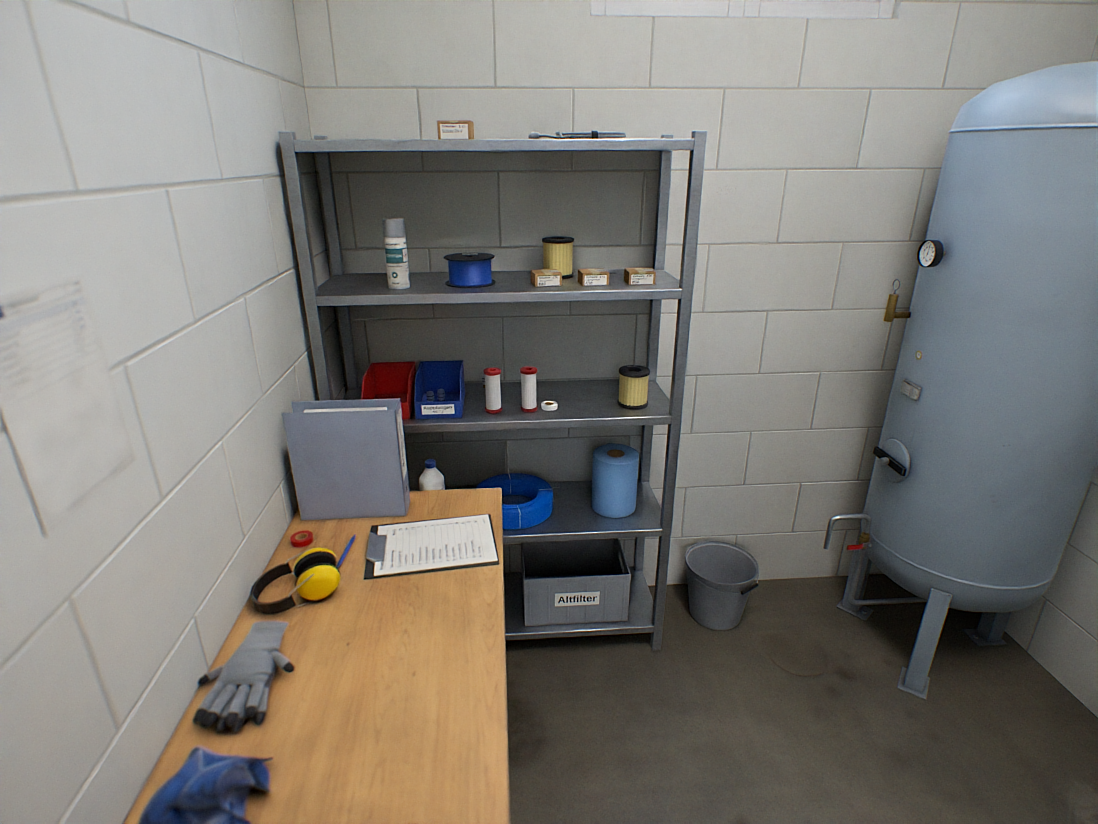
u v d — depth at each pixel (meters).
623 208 2.136
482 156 2.041
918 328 1.972
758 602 2.657
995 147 1.659
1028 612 2.377
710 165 2.103
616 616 2.373
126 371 0.970
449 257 1.912
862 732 2.058
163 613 1.049
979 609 2.033
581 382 2.326
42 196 0.802
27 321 0.763
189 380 1.161
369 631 1.280
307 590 1.334
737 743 2.022
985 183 1.696
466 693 1.131
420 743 1.036
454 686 1.147
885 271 2.289
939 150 2.138
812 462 2.582
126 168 0.984
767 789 1.875
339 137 1.989
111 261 0.938
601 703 2.172
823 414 2.499
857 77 2.031
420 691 1.136
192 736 1.050
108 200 0.935
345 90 1.939
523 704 2.169
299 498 1.646
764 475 2.590
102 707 0.886
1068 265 1.612
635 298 1.863
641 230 2.171
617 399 2.163
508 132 2.019
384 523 1.656
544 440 2.454
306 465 1.610
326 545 1.564
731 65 1.990
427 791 0.957
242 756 1.013
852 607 2.588
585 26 1.920
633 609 2.445
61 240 0.832
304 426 1.569
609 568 2.647
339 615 1.325
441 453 2.443
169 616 1.067
